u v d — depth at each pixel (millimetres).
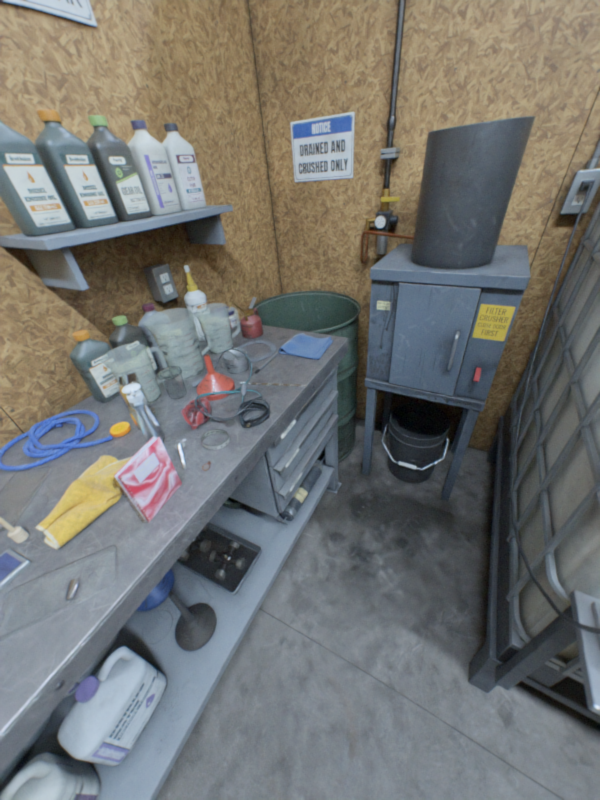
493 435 1814
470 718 1020
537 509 896
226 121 1269
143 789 828
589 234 1072
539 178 1145
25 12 736
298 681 1115
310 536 1549
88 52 848
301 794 927
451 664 1124
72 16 801
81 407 983
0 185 675
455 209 957
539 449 960
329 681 1109
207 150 1220
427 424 1790
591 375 779
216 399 960
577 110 1030
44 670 456
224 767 977
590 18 932
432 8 1049
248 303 1658
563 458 768
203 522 678
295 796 925
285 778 951
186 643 1035
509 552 1005
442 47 1081
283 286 1890
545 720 1011
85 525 627
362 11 1121
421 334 1188
